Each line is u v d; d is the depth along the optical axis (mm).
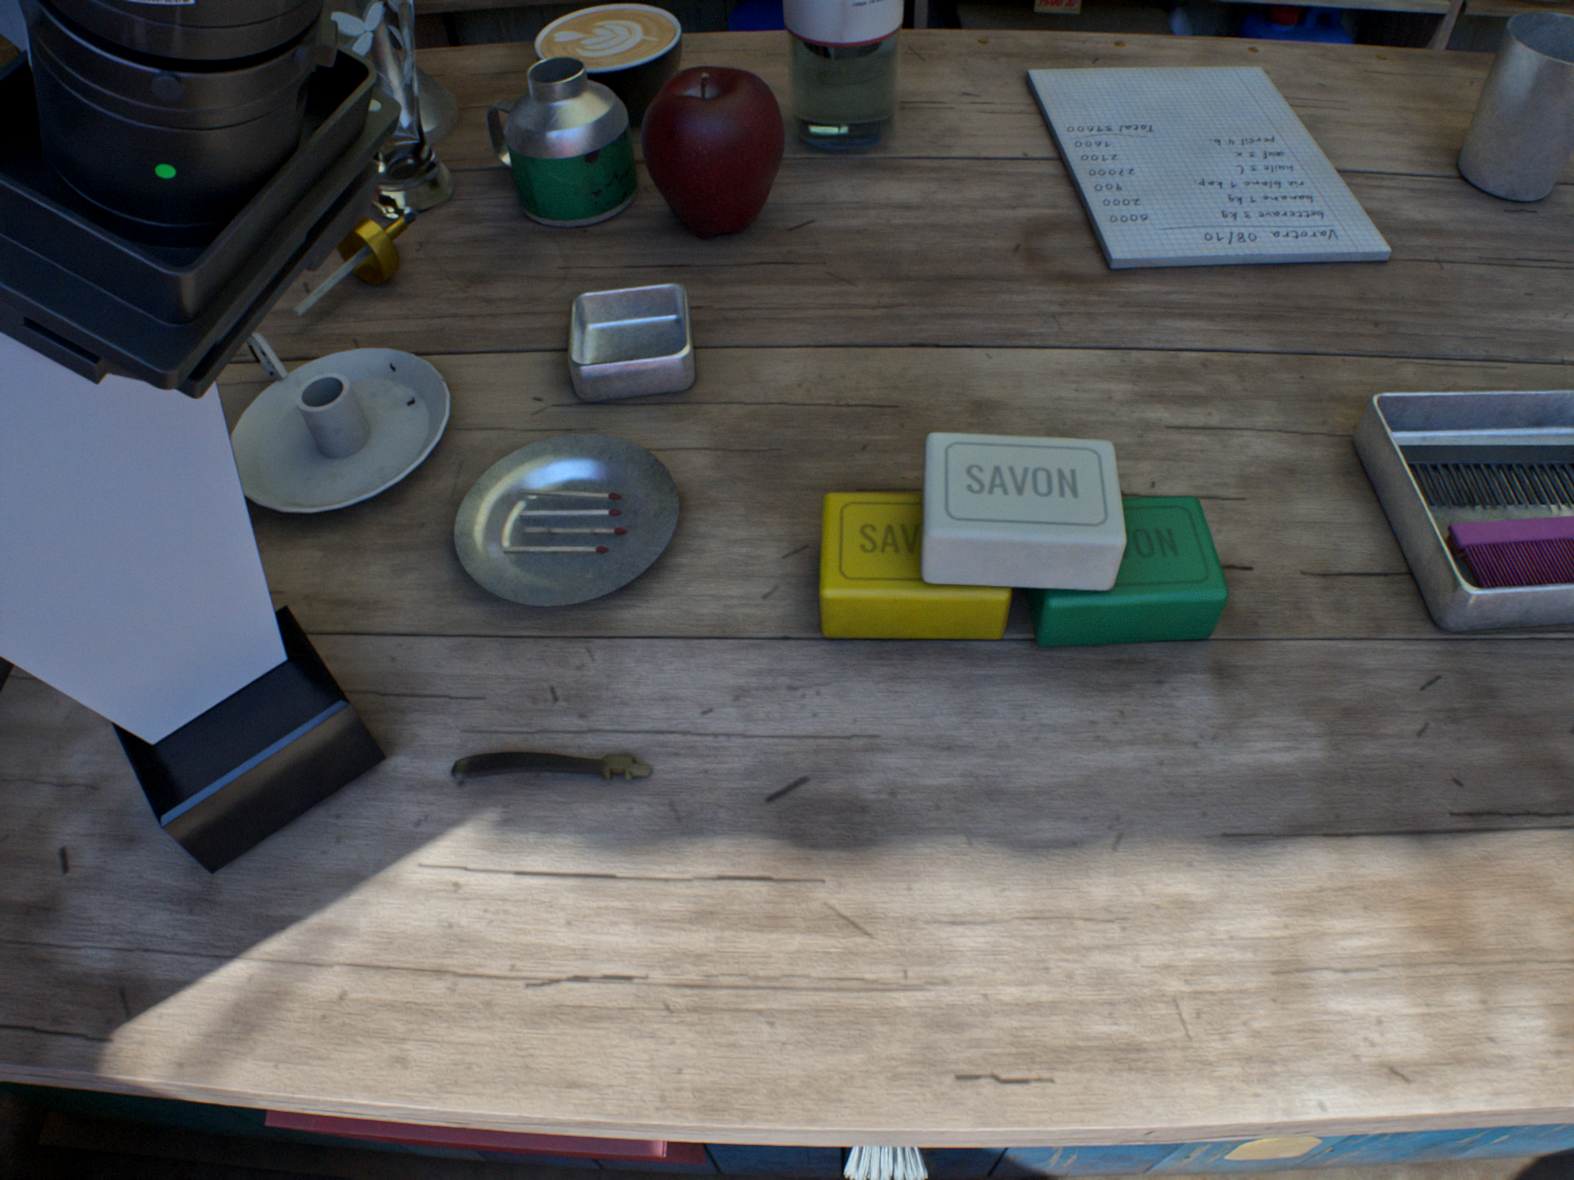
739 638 468
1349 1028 358
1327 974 370
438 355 583
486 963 384
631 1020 371
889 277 608
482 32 2230
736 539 498
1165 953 379
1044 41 777
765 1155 1034
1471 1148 1042
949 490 425
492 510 503
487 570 478
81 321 219
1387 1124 351
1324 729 430
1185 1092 349
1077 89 717
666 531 487
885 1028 367
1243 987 369
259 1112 1025
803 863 405
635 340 578
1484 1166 1097
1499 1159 1100
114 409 302
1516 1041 351
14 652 324
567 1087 358
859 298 598
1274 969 373
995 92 731
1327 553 483
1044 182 663
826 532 457
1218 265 610
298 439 545
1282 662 450
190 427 323
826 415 543
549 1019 372
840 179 669
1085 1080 354
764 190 615
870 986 376
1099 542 410
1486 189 652
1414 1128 359
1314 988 368
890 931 388
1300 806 410
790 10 623
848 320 587
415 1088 358
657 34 683
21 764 437
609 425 545
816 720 441
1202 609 438
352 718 402
